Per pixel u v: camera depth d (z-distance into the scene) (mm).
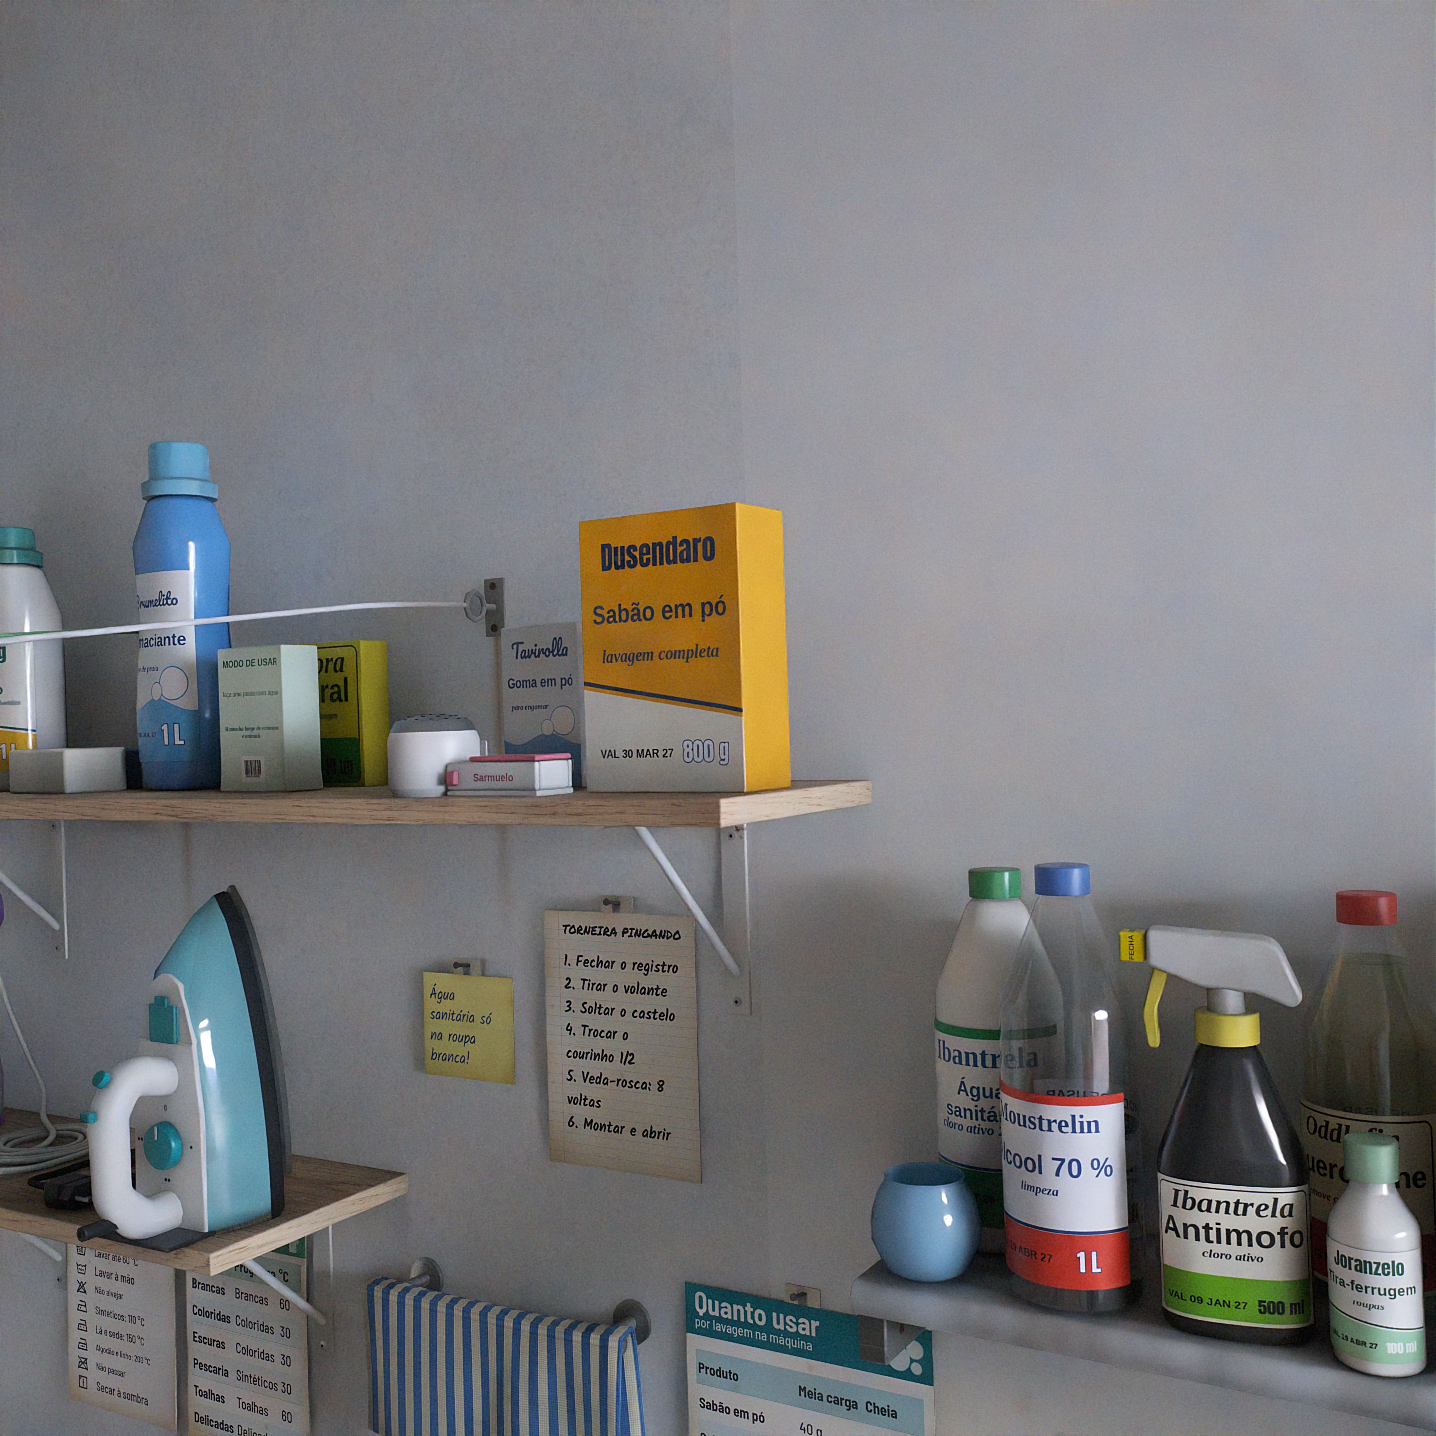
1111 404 1005
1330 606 937
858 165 1097
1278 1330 821
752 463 1147
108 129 1521
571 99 1228
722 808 913
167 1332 1497
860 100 1095
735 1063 1164
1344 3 928
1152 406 991
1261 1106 829
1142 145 992
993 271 1045
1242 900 967
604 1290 1232
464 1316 1240
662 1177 1192
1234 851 969
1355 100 925
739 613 970
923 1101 1083
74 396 1557
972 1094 968
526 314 1256
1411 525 913
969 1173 971
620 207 1205
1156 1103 998
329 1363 1394
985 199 1047
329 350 1372
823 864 1121
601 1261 1233
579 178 1225
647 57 1190
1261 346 955
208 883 1467
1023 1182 883
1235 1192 825
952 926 1069
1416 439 911
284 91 1395
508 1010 1271
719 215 1158
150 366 1497
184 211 1467
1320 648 940
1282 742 953
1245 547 962
